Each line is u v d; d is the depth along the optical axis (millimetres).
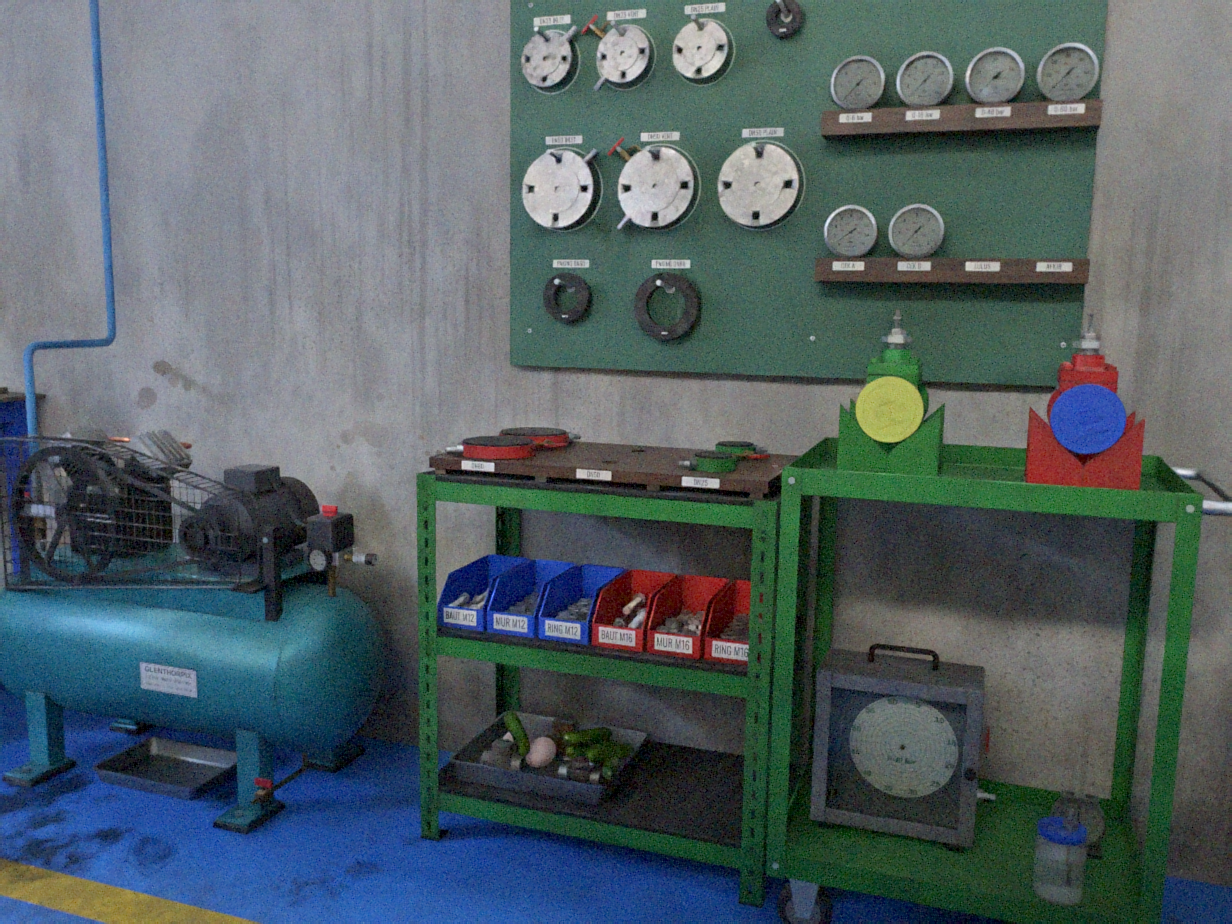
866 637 2295
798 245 2191
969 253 2083
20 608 2485
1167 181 1986
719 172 2225
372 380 2619
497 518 2506
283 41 2573
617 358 2357
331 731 2321
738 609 2224
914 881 1803
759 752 1977
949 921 1983
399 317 2570
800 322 2211
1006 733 2223
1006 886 1860
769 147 2157
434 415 2574
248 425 2762
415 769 2587
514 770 2200
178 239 2756
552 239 2370
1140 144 1992
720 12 2179
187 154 2710
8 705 2946
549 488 2049
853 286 2166
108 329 2803
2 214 2942
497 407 2515
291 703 2240
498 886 2077
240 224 2686
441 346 2542
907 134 2052
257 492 2374
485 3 2387
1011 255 2058
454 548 2607
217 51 2639
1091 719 2163
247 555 2333
